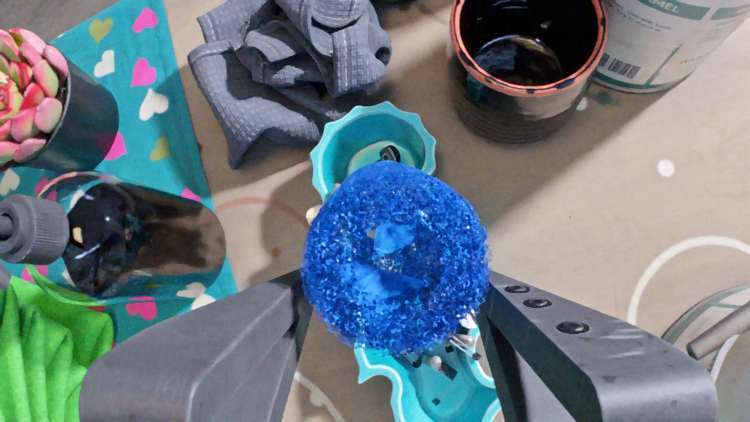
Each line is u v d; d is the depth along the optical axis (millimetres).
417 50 323
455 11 228
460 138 310
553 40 287
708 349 188
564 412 104
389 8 331
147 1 370
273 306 106
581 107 298
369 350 271
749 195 271
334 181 297
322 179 281
